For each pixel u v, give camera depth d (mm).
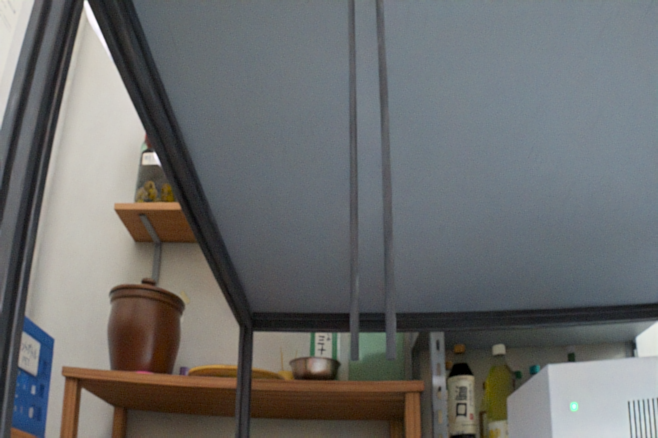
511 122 732
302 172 852
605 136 744
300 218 976
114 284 2026
